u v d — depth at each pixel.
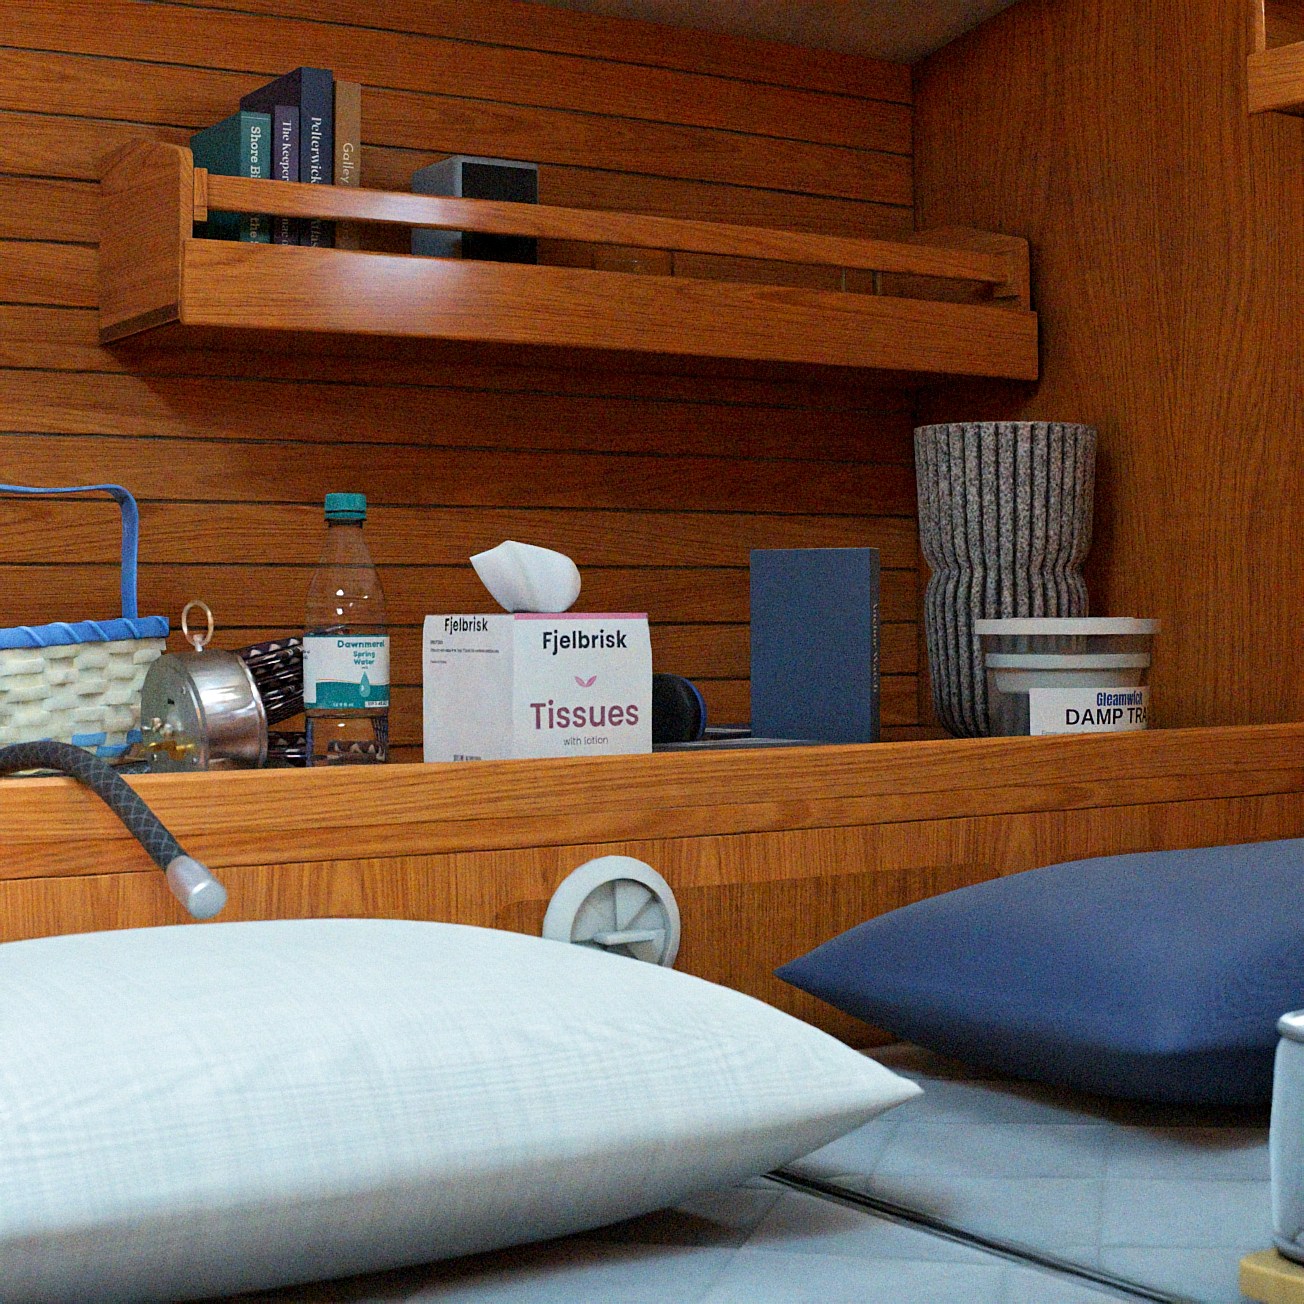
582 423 2.244
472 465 2.179
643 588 2.285
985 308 2.242
